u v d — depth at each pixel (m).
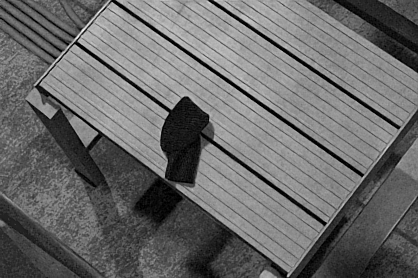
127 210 1.812
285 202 1.270
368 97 1.305
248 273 1.752
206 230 1.785
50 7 1.966
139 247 1.787
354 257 1.490
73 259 0.836
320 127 1.299
